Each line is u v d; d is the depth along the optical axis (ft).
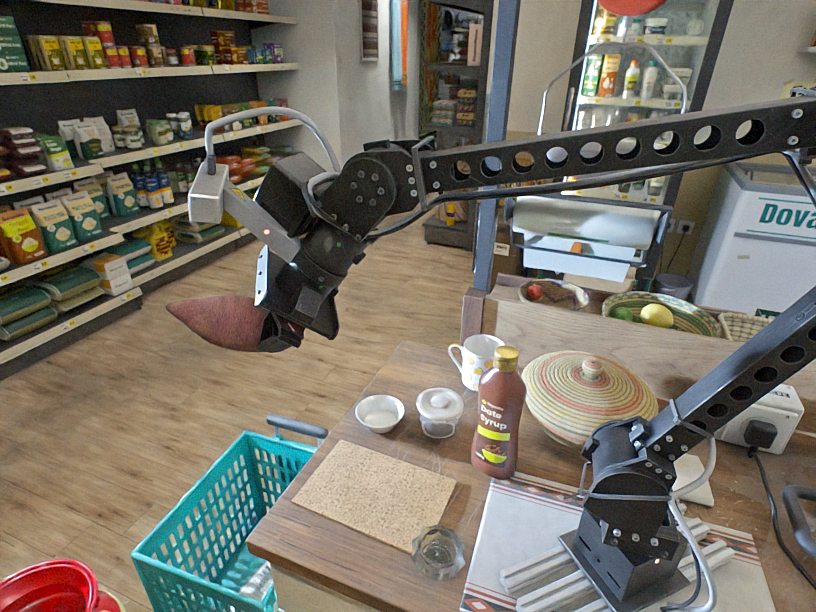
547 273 9.437
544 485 2.392
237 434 6.402
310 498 2.286
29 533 5.071
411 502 2.275
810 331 1.392
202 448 6.170
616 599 1.816
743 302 8.234
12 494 5.502
